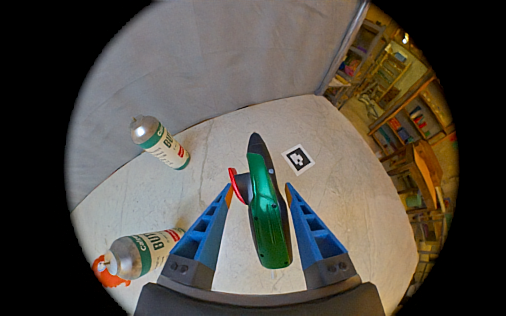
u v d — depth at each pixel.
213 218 0.065
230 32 0.158
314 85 0.486
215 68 0.225
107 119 0.131
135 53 0.086
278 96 0.448
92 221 0.140
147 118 0.139
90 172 0.149
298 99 0.482
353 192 0.315
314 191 0.303
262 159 0.097
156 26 0.072
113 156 0.205
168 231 0.170
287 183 0.108
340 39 0.249
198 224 0.061
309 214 0.068
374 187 0.334
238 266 0.207
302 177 0.316
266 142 0.352
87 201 0.157
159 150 0.181
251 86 0.346
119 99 0.128
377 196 0.319
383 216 0.287
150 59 0.119
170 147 0.204
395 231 0.262
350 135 0.431
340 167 0.348
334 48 0.291
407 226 0.271
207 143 0.328
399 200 0.325
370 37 0.578
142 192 0.238
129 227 0.188
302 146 0.362
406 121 1.062
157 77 0.161
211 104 0.322
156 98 0.197
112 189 0.214
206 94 0.282
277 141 0.358
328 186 0.314
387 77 1.984
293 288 0.191
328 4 0.114
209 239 0.053
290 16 0.155
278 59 0.282
